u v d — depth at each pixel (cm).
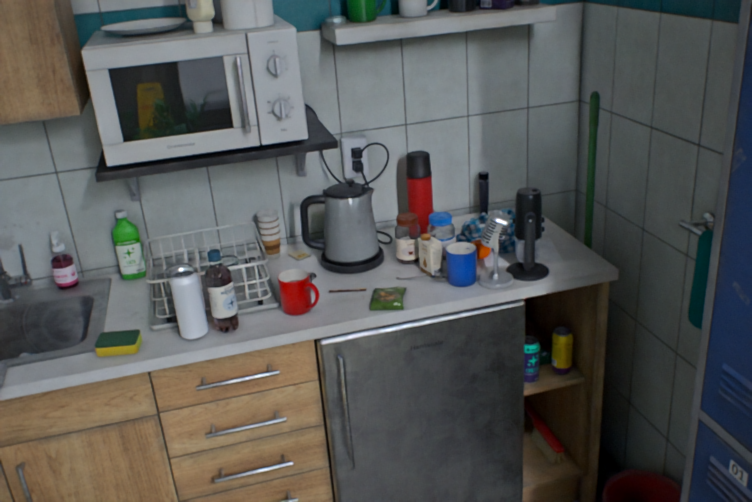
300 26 204.6
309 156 219.2
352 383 187.2
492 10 202.3
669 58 189.0
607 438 256.2
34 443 174.9
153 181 210.0
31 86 166.8
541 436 240.5
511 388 201.3
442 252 207.4
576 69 231.2
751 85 105.8
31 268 210.2
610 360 245.0
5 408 169.7
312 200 203.6
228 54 163.7
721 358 122.6
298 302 182.8
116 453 181.6
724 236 116.8
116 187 208.0
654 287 213.0
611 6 210.2
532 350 209.3
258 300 190.1
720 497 129.3
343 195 199.0
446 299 187.0
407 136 224.9
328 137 180.9
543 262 202.7
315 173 221.7
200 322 176.0
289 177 220.0
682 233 196.0
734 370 119.9
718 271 119.7
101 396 174.9
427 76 219.4
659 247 207.3
